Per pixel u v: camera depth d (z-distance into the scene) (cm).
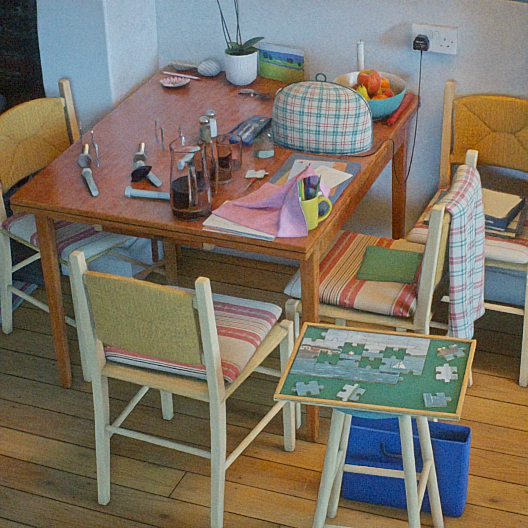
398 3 437.4
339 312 392.7
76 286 356.2
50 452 412.6
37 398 437.1
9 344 464.8
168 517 385.2
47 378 446.6
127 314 351.5
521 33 426.1
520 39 427.3
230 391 362.4
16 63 521.3
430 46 437.0
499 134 439.3
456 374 331.5
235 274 499.3
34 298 450.6
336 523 380.3
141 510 388.2
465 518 379.5
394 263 402.9
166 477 400.8
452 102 438.7
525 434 411.3
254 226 374.1
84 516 386.5
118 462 407.6
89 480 400.5
